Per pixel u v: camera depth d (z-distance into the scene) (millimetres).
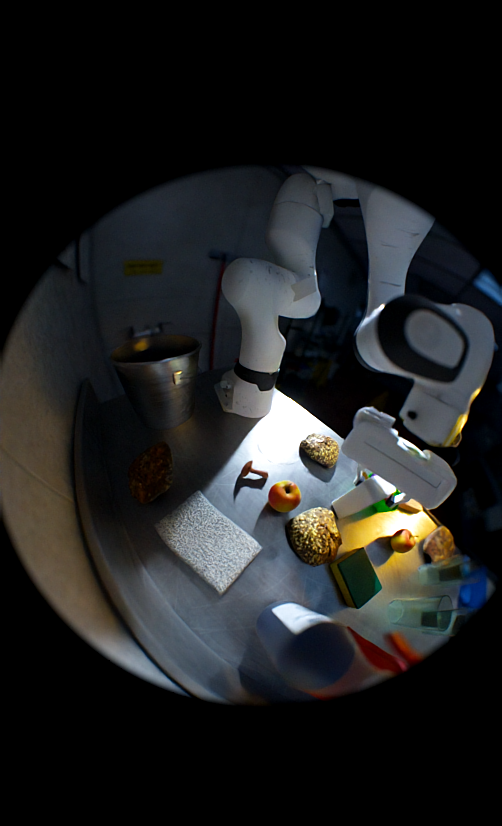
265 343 310
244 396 412
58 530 62
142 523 200
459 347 73
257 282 191
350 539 264
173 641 65
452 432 115
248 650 100
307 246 165
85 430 190
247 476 322
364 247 1041
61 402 146
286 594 178
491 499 955
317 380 2751
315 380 2829
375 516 311
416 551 247
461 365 79
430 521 319
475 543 656
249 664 81
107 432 290
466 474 1452
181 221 359
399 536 240
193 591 153
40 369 85
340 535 250
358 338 195
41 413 88
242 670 71
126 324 671
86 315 320
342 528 280
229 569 185
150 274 543
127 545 152
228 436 385
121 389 932
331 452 380
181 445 332
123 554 127
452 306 71
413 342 95
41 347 81
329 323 2216
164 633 68
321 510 276
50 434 102
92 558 86
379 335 118
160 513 223
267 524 261
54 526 59
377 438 202
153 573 152
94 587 59
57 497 82
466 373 85
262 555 220
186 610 129
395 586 186
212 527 227
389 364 132
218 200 321
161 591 137
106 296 451
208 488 282
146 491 206
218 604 149
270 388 414
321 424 516
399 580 195
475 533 777
